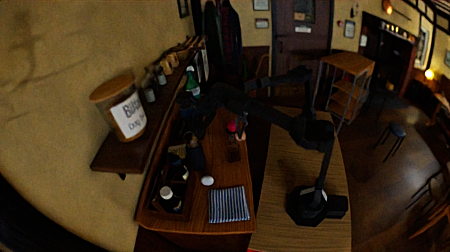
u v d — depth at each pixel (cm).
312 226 57.1
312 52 231.3
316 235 54.3
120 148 42.0
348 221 54.3
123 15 52.3
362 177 146.1
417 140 156.0
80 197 32.0
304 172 79.5
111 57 49.0
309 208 57.3
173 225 59.2
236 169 77.7
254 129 230.7
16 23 10.0
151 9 77.2
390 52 255.7
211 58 207.7
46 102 24.0
